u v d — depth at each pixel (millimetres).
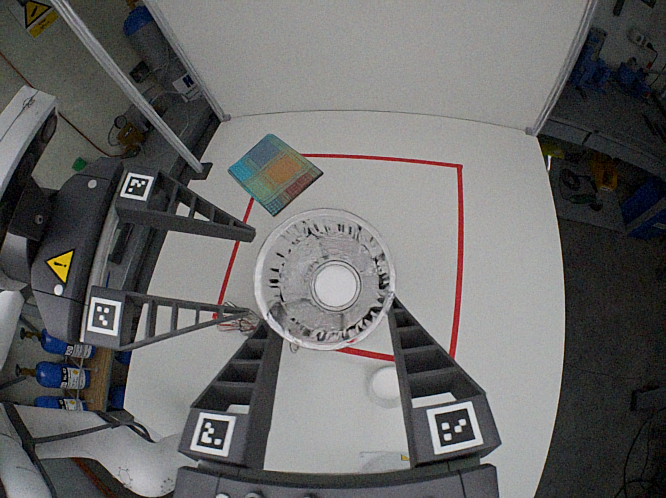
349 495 58
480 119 613
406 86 584
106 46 755
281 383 471
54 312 83
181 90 1179
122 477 182
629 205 1135
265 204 609
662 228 898
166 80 1087
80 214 104
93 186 111
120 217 135
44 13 339
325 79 614
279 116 749
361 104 676
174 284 595
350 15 428
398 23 425
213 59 571
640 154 569
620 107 558
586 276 1169
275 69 599
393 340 127
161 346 540
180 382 500
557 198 1224
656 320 903
